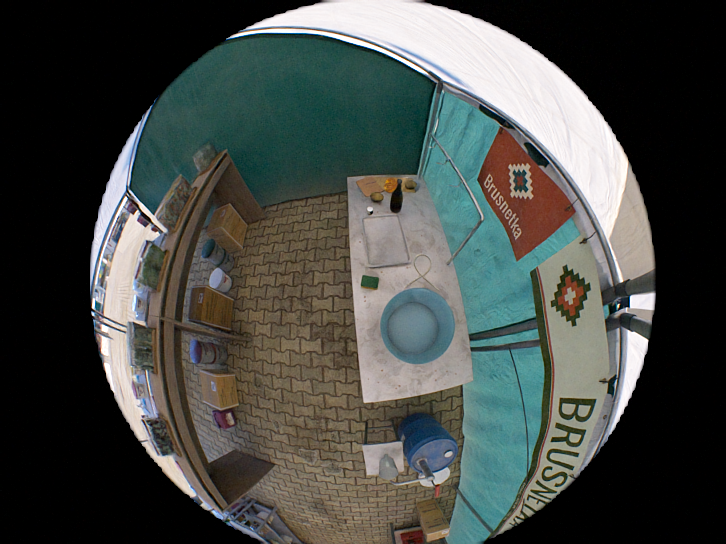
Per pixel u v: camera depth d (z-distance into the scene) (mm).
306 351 1678
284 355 1650
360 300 1038
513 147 544
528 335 749
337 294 1878
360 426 1421
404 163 1943
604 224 192
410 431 1134
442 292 1057
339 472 1180
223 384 1267
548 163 407
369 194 1302
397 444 955
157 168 712
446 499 911
